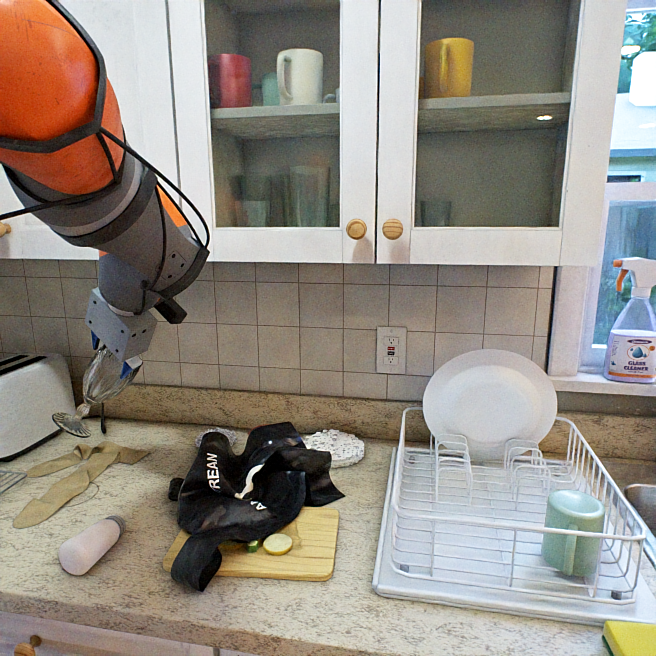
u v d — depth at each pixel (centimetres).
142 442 122.4
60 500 96.2
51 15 35.3
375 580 73.7
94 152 42.2
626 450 112.3
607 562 76.2
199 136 85.7
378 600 72.0
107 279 77.5
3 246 98.2
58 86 35.8
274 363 125.6
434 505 94.3
